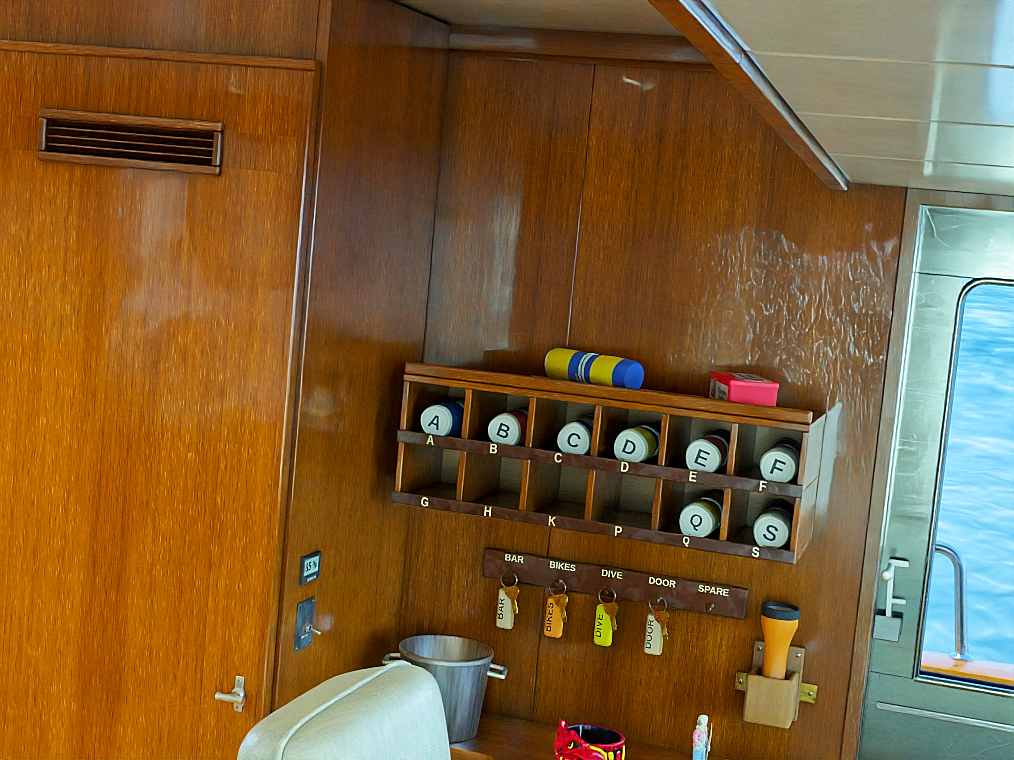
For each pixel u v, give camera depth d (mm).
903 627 2551
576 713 2657
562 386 2415
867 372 2470
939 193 2415
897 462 2536
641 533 2385
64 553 2358
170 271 2271
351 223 2343
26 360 2356
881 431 2466
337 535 2433
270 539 2245
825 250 2477
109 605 2341
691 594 2565
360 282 2402
